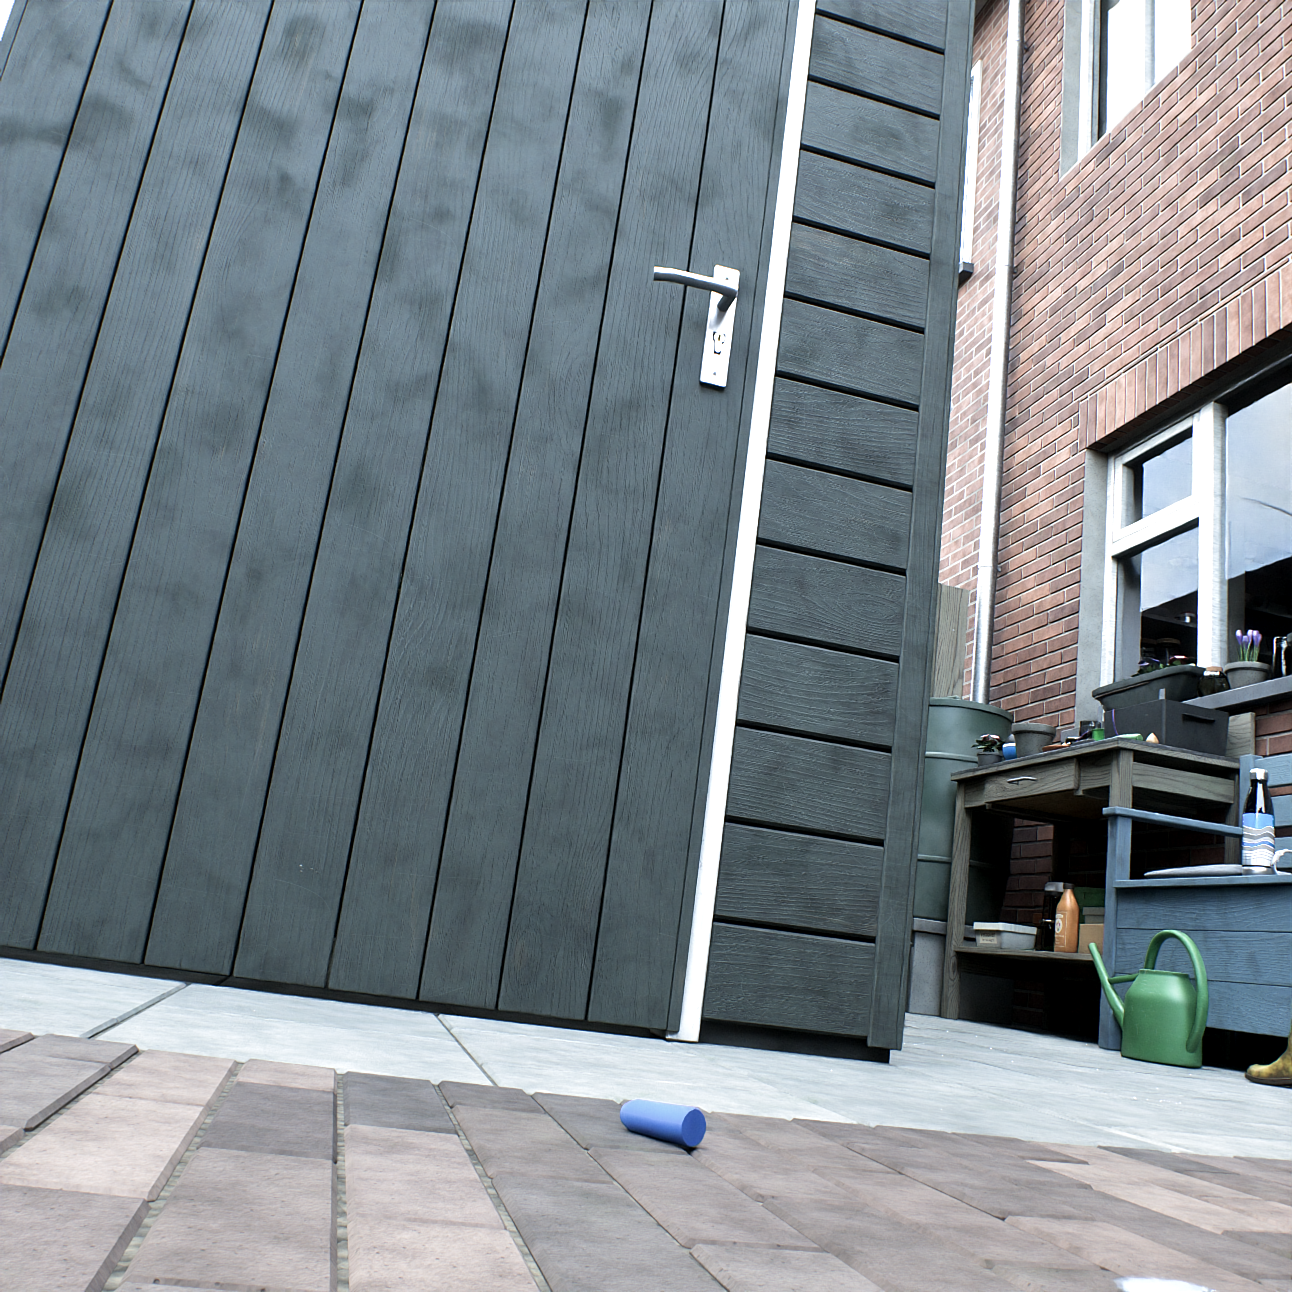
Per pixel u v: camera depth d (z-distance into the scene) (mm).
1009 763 3904
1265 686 3439
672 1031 1536
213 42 1654
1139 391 4408
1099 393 4677
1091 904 3854
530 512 1630
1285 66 3884
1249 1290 515
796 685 1687
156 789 1438
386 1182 525
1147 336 4426
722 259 1787
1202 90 4333
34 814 1397
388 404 1610
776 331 1792
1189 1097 1678
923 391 1834
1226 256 4031
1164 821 3231
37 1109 560
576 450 1665
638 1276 426
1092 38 5475
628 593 1641
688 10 1867
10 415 1483
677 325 1745
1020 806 4029
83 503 1484
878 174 1905
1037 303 5309
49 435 1490
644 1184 596
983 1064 1868
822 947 1618
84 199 1562
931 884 4273
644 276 1748
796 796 1653
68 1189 440
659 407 1711
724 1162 691
